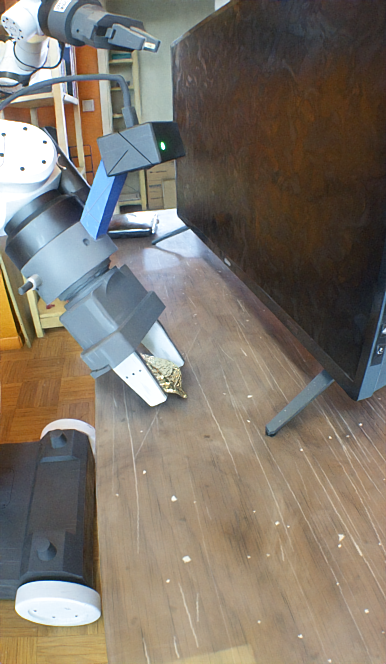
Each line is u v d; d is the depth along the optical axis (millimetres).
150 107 3910
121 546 258
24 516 886
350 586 221
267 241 433
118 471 320
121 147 265
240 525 272
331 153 284
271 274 439
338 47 237
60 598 685
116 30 463
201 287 630
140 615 213
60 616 761
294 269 384
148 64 3654
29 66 682
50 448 1039
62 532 810
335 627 197
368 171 248
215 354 467
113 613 213
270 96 353
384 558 235
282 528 267
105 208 317
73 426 1140
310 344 376
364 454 323
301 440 343
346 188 277
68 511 884
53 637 750
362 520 265
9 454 1067
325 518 271
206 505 289
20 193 308
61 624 764
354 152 257
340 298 315
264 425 363
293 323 404
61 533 808
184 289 625
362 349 294
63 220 319
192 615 213
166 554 252
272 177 390
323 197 310
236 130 452
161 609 216
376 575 225
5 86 718
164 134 275
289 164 351
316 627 199
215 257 746
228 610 215
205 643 196
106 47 488
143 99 3851
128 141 262
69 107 2460
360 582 222
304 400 354
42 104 1813
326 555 244
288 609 212
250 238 478
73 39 509
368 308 280
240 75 405
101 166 296
